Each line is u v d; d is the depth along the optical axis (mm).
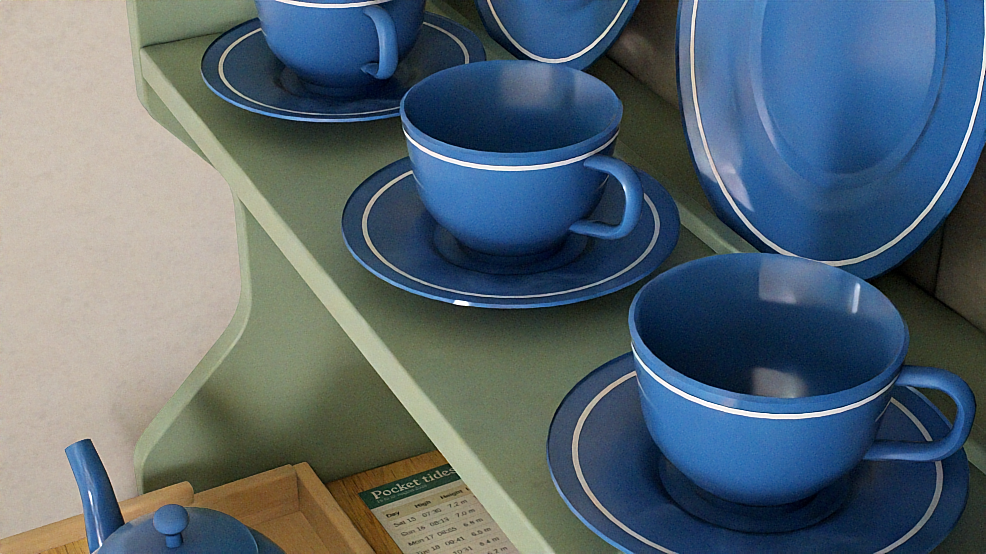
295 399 1100
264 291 1050
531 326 700
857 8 697
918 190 660
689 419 552
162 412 1074
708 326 616
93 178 1157
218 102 878
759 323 618
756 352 622
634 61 904
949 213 642
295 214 779
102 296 1202
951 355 681
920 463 598
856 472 601
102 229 1178
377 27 808
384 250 721
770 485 558
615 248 725
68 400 1230
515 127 761
